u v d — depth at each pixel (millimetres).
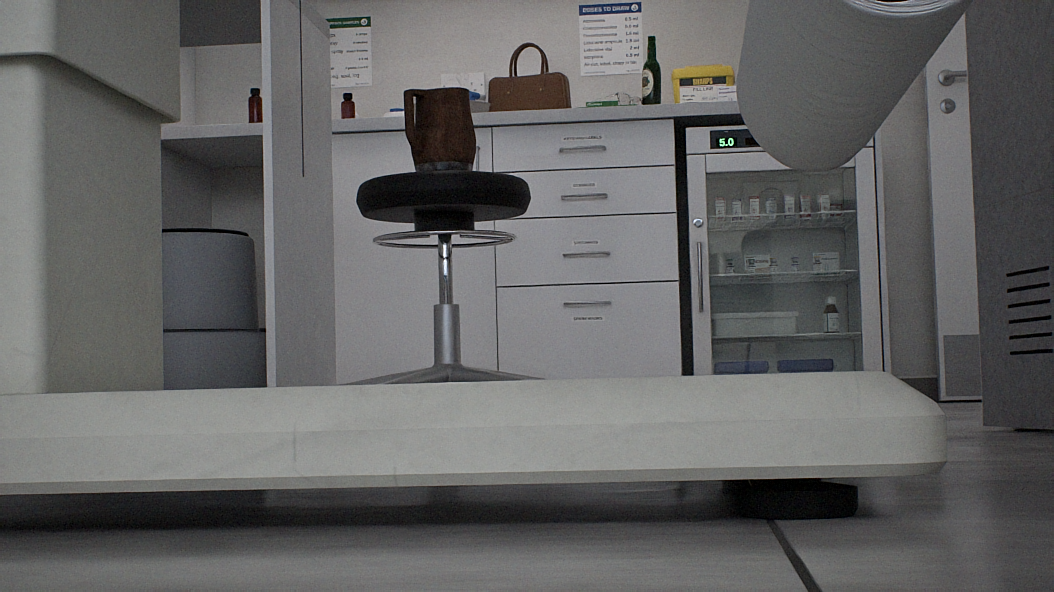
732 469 720
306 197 3127
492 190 2893
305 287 3094
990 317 2005
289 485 744
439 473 733
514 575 549
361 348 4534
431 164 2992
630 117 4466
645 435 724
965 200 4760
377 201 2916
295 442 742
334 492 1061
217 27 3248
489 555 620
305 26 3167
